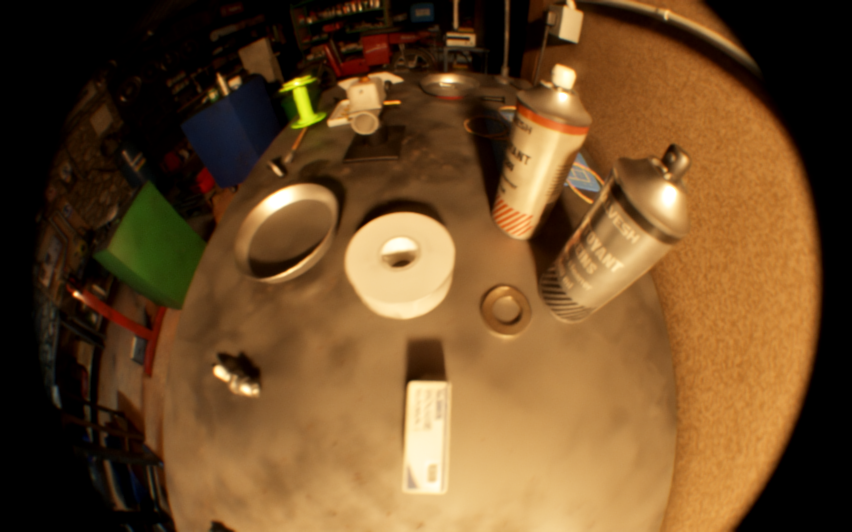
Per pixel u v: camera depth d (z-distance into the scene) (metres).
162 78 1.216
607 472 0.142
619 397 0.176
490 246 0.261
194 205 1.545
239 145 1.265
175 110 1.911
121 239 0.483
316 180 0.330
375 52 1.834
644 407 0.166
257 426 0.176
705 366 0.129
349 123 0.417
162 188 2.209
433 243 0.218
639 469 0.133
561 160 0.165
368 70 2.067
